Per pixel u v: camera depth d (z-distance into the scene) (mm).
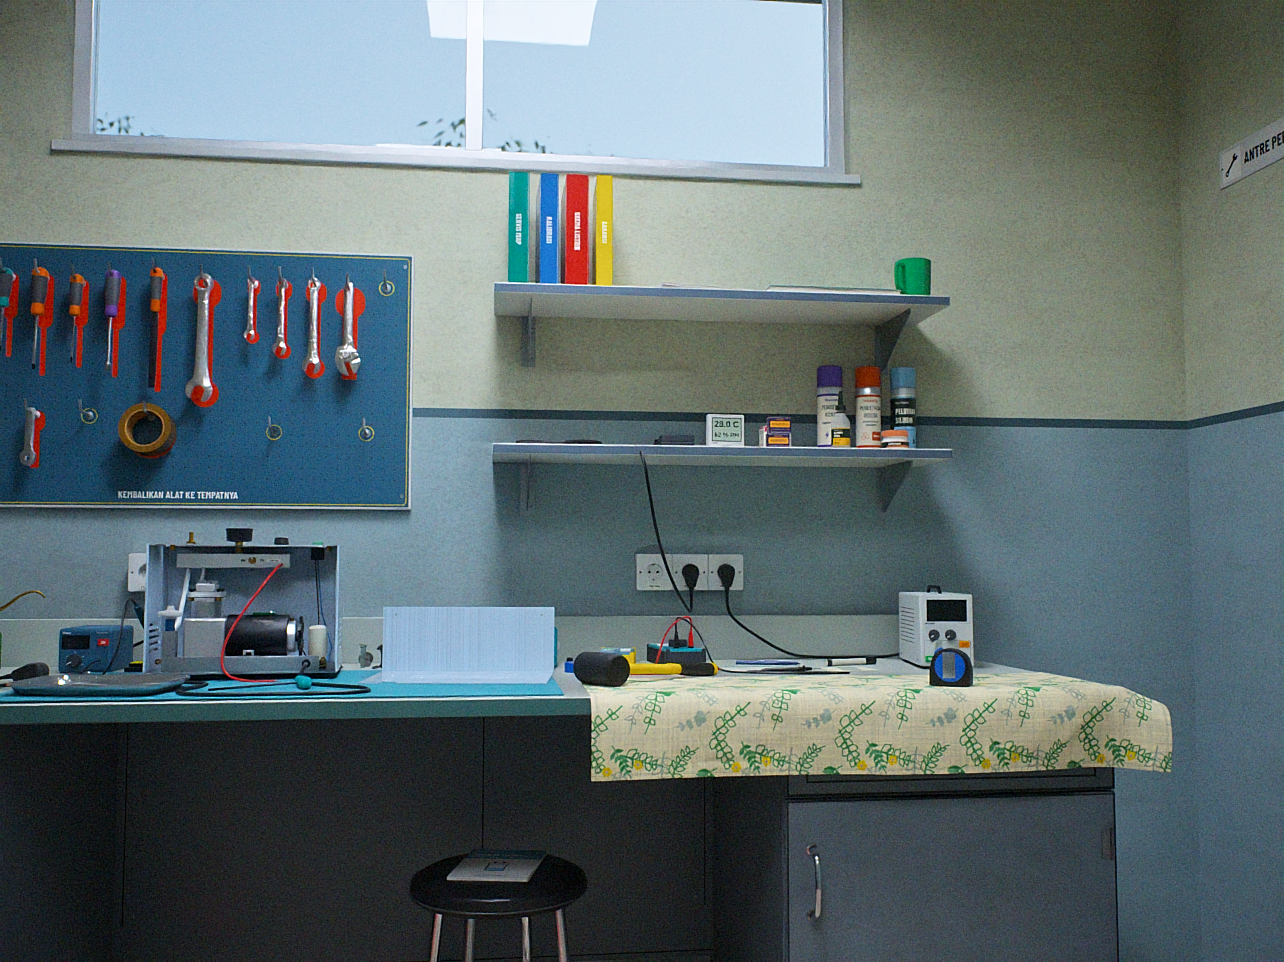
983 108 2966
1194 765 2925
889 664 2636
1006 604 2890
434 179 2777
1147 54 3034
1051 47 3001
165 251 2671
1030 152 2975
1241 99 2776
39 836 2109
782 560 2825
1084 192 2987
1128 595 2932
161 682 1971
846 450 2614
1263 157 2690
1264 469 2681
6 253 2627
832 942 2047
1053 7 3008
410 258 2741
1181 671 2937
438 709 1956
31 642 2570
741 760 1997
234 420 2667
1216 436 2860
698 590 2794
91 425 2626
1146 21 3039
